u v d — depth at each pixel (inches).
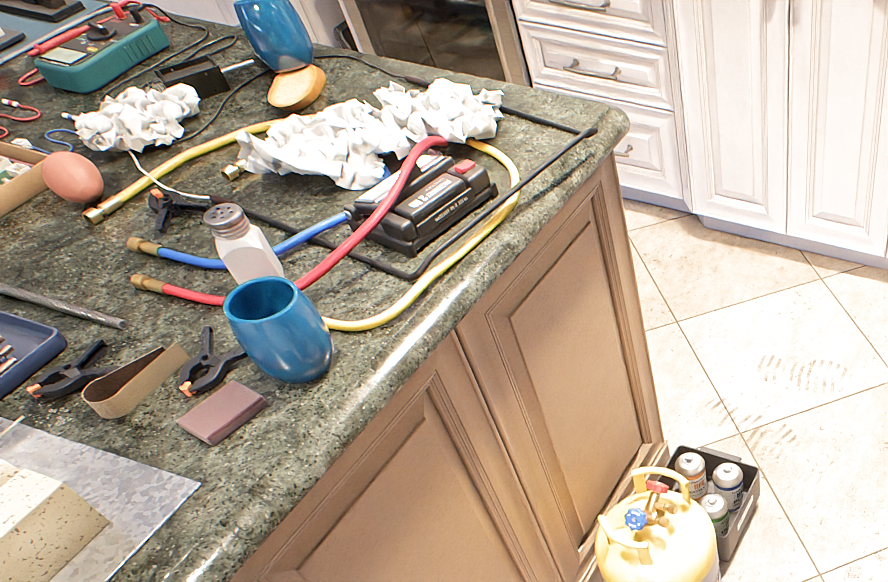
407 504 41.36
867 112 78.16
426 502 42.81
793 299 91.95
